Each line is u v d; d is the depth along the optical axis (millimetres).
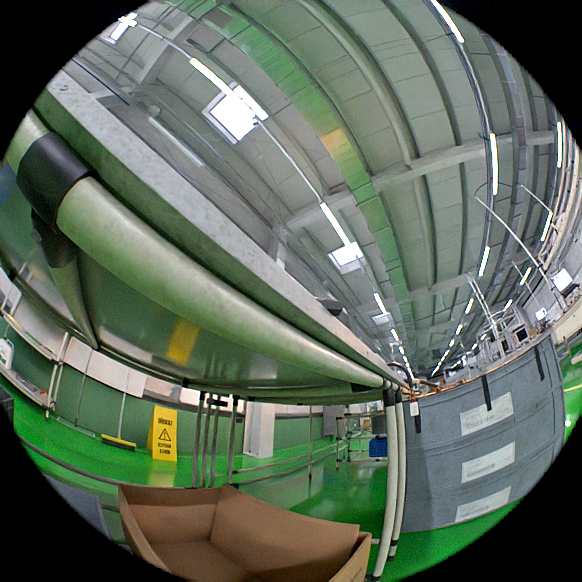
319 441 3201
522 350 1545
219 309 82
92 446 439
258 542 143
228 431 2062
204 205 78
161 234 75
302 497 783
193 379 583
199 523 191
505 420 265
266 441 2079
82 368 889
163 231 74
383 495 627
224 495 323
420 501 278
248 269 92
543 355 243
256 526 201
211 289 80
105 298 132
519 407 241
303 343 128
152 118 1638
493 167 1708
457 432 417
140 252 55
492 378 433
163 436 1160
